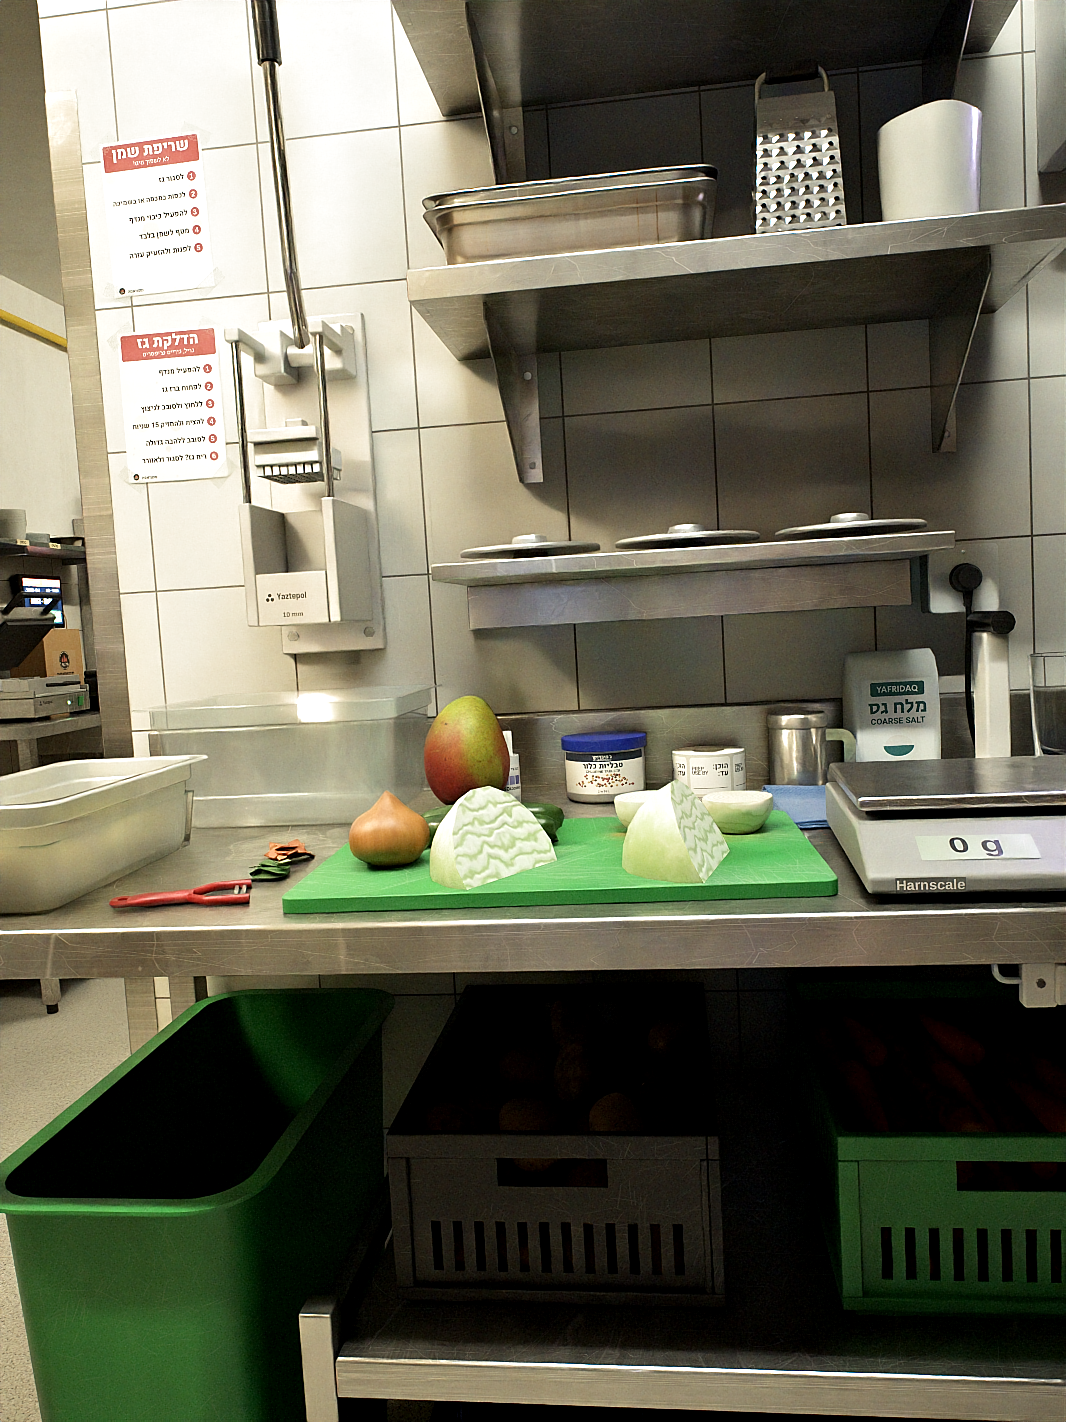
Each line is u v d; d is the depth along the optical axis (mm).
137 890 991
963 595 1340
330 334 1347
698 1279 958
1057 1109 966
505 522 1473
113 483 1537
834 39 1297
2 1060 2971
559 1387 906
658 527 1448
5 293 4236
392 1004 1399
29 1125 2555
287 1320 1055
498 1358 919
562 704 1485
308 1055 1463
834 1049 1203
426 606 1497
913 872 801
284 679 1531
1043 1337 906
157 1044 1306
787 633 1440
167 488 1528
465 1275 985
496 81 1351
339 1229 1223
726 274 1154
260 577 1352
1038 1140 903
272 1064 1470
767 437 1421
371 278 1467
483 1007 1360
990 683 1238
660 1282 962
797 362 1408
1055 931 770
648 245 1145
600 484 1453
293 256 1393
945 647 1416
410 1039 1555
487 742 1251
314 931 839
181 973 856
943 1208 925
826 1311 955
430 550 1489
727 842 989
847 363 1400
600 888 851
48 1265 962
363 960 836
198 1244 943
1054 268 1360
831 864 939
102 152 1497
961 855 810
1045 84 1311
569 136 1419
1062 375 1370
